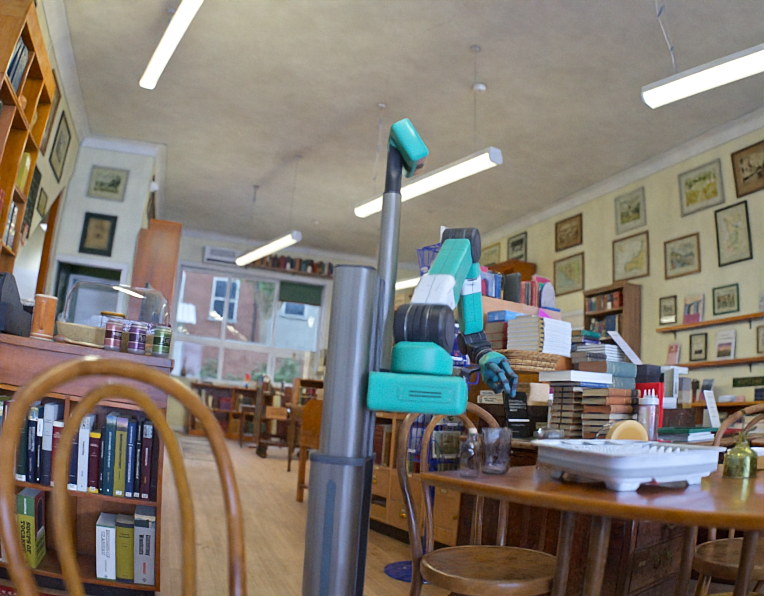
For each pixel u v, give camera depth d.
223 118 5.800
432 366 1.238
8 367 1.811
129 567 1.861
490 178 6.929
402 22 4.037
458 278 1.446
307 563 1.158
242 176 7.462
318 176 7.319
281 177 7.429
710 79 2.509
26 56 2.674
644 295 5.847
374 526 3.678
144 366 0.756
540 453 1.188
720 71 2.445
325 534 1.160
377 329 1.335
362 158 6.664
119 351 2.136
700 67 2.556
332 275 10.790
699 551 1.411
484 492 1.050
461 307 1.694
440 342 1.254
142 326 2.038
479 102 5.141
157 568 1.883
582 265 6.927
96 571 1.882
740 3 3.089
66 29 4.039
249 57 4.622
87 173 6.235
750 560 0.880
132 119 5.829
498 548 1.605
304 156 6.710
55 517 0.572
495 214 8.227
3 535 0.485
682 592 1.177
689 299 5.183
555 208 7.585
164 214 9.357
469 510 2.209
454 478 1.120
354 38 4.292
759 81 3.934
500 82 4.751
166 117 5.788
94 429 2.047
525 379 2.751
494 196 7.520
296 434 7.597
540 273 7.807
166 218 9.586
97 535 1.843
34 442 1.831
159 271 6.237
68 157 5.767
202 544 2.845
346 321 1.261
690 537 1.208
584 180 6.655
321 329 10.764
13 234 3.182
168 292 6.239
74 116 5.552
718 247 4.889
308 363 6.151
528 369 2.326
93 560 2.002
